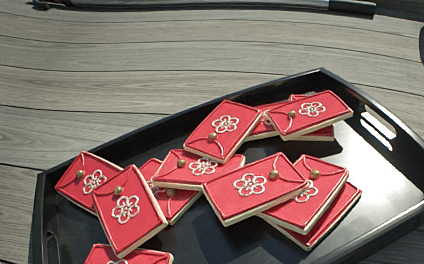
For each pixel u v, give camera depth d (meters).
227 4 0.750
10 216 0.333
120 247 0.274
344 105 0.367
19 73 0.558
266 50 0.566
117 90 0.497
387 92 0.478
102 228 0.306
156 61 0.557
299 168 0.331
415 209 0.292
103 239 0.298
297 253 0.291
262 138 0.384
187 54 0.568
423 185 0.342
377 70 0.523
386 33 0.639
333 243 0.298
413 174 0.352
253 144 0.377
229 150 0.342
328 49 0.570
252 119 0.367
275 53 0.557
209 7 0.757
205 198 0.328
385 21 0.691
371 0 0.752
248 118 0.370
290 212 0.291
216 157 0.336
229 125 0.362
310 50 0.566
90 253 0.278
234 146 0.347
